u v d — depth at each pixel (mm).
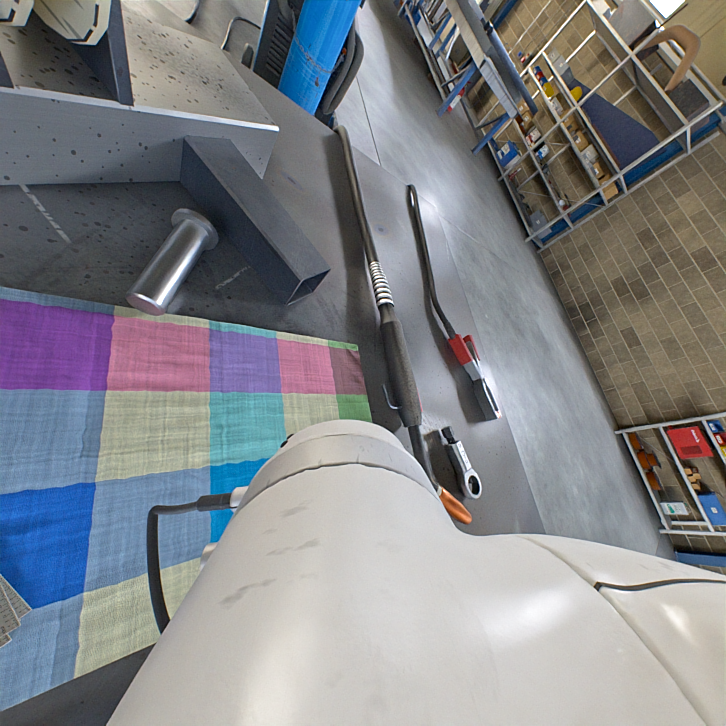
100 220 262
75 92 212
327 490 65
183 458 236
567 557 55
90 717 166
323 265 349
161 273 249
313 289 392
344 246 488
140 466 218
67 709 162
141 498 212
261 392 300
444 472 444
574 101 4954
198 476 238
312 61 1305
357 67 1475
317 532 52
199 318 285
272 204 330
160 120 261
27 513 177
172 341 263
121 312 246
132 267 265
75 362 215
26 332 205
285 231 328
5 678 153
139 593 195
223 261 329
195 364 267
